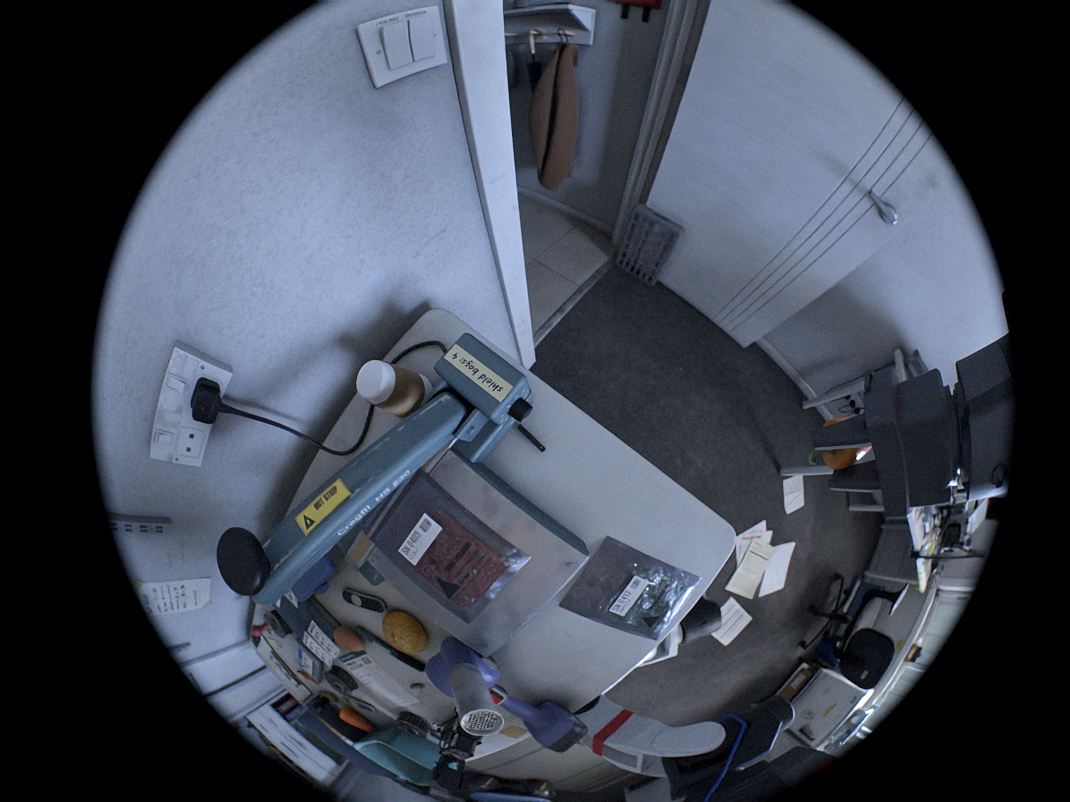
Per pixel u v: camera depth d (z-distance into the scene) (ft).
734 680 2.279
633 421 3.567
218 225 0.187
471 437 0.867
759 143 1.253
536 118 2.330
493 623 0.710
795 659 2.179
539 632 0.865
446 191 0.886
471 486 0.838
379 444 0.604
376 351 1.207
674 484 1.046
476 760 1.562
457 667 0.531
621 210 3.506
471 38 0.256
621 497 1.029
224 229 0.216
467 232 1.193
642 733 0.639
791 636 2.442
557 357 3.768
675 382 3.722
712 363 3.822
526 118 2.817
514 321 2.320
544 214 4.542
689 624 1.899
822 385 3.280
